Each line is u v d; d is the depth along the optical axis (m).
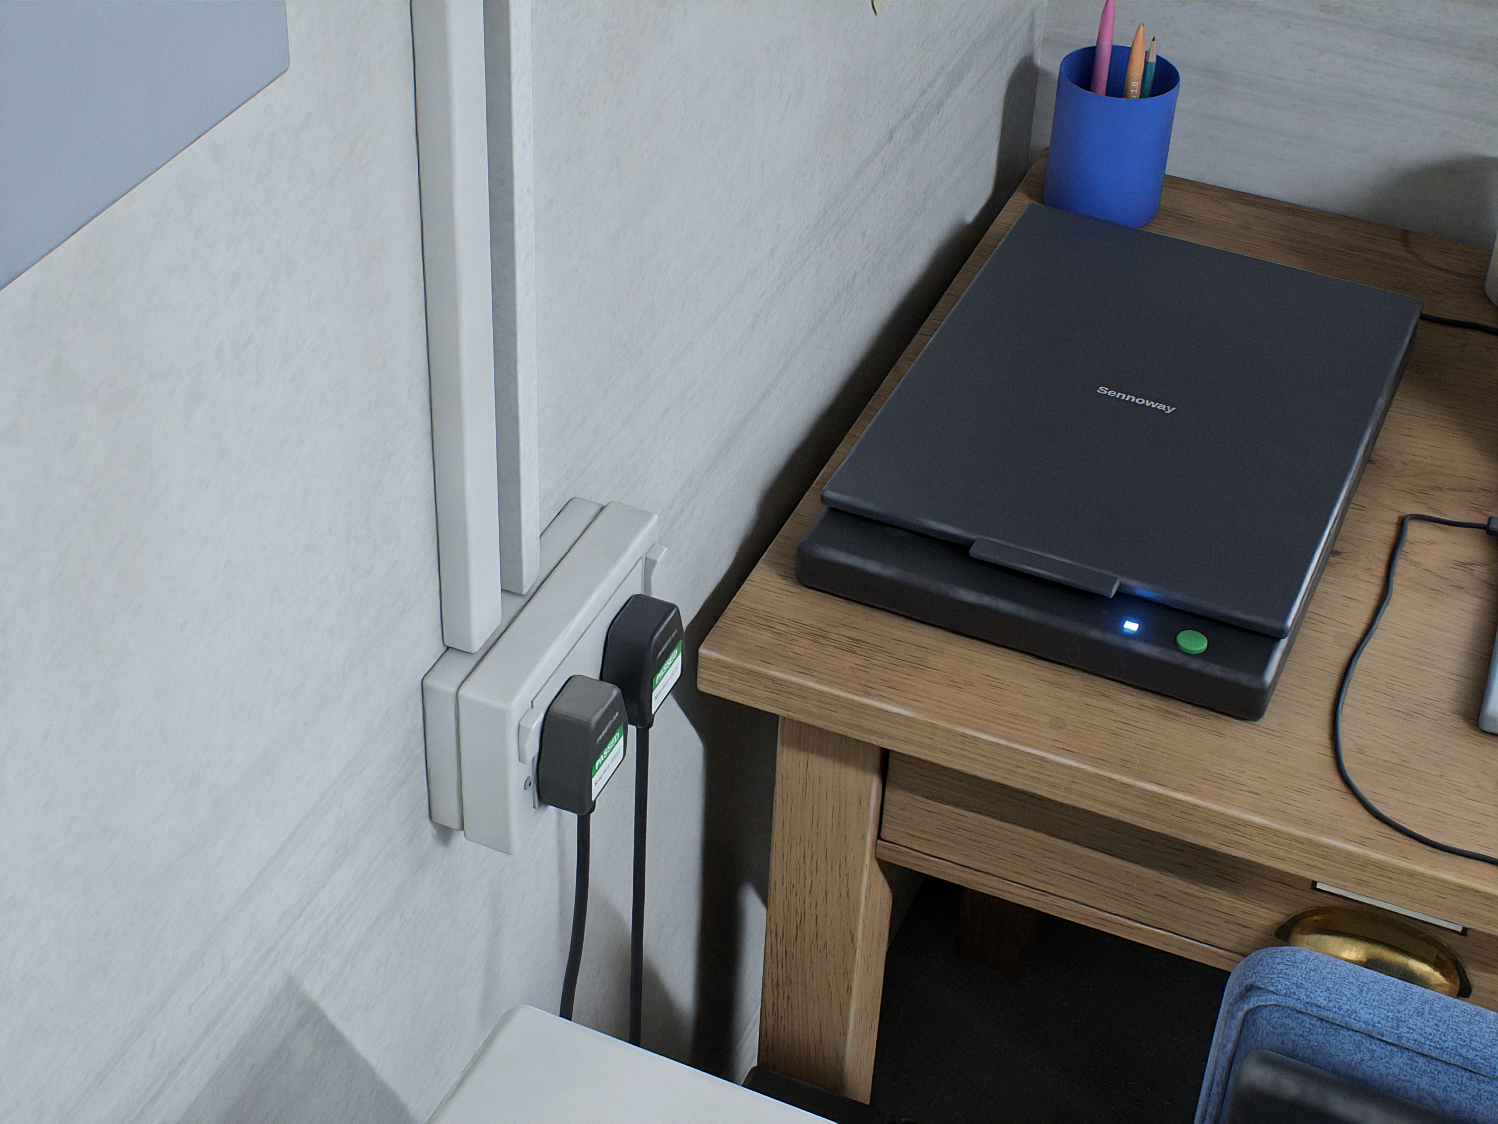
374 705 0.939
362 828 0.960
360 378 0.852
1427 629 1.285
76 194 0.505
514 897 1.151
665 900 1.395
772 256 1.255
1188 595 1.227
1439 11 1.572
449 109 0.828
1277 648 1.218
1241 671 1.202
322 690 0.892
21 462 0.671
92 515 0.712
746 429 1.294
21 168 0.484
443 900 1.065
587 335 1.043
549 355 1.009
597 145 0.995
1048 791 1.208
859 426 1.416
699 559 1.279
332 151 0.788
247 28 0.550
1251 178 1.694
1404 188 1.652
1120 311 1.442
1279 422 1.355
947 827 1.313
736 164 1.163
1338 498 1.299
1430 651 1.270
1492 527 1.341
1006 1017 2.027
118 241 0.686
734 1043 1.651
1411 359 1.499
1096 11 1.669
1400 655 1.267
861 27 1.291
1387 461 1.409
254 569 0.816
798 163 1.253
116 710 0.756
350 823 0.948
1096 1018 2.030
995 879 1.322
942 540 1.278
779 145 1.216
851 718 1.233
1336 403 1.372
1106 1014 2.034
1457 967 1.222
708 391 1.217
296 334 0.799
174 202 0.708
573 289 1.014
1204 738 1.209
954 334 1.415
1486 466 1.409
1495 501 1.381
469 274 0.875
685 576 1.264
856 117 1.327
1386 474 1.398
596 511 1.067
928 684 1.233
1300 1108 0.861
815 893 1.372
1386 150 1.642
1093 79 1.603
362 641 0.913
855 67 1.300
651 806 1.319
